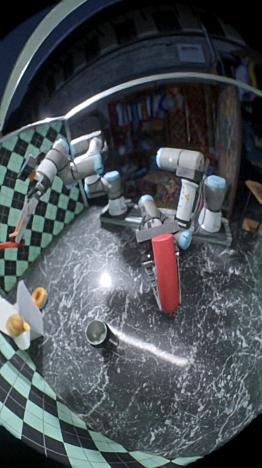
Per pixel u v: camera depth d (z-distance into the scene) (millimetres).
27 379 141
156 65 1906
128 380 228
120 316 380
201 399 129
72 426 83
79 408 157
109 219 795
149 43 1444
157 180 2736
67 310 415
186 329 301
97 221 846
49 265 614
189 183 330
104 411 157
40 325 346
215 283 375
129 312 386
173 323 327
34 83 2825
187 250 523
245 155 2052
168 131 2957
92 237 727
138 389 205
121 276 500
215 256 458
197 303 348
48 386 189
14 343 233
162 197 2611
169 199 2498
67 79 2898
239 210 1804
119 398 189
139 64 2046
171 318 340
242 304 273
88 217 915
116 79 2582
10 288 503
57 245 737
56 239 790
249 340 175
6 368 102
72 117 3983
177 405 143
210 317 298
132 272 504
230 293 323
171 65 1738
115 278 498
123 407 167
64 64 2424
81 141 504
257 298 251
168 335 304
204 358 217
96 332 310
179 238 390
